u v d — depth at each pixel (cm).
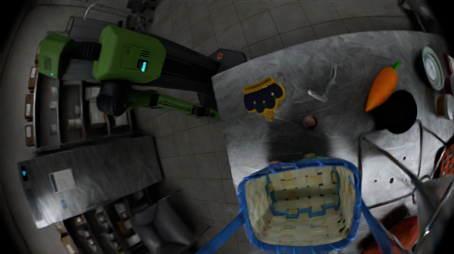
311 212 23.1
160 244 149.5
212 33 130.0
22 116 53.8
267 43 105.9
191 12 139.5
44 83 88.0
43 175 58.8
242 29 114.1
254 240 20.9
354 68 18.2
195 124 155.9
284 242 19.4
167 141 185.5
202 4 130.3
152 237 149.5
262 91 27.3
